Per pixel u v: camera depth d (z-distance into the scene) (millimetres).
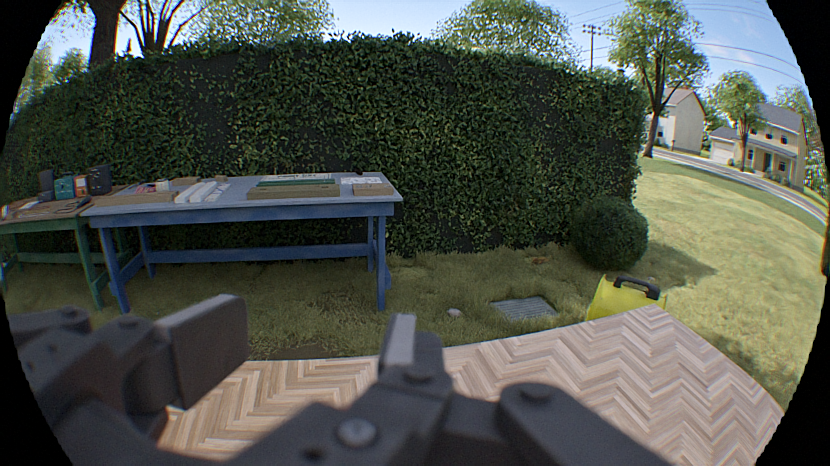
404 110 2525
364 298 2251
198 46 1980
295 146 2421
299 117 2362
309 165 2486
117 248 2252
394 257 2720
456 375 637
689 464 348
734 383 495
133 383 51
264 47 2124
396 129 2520
